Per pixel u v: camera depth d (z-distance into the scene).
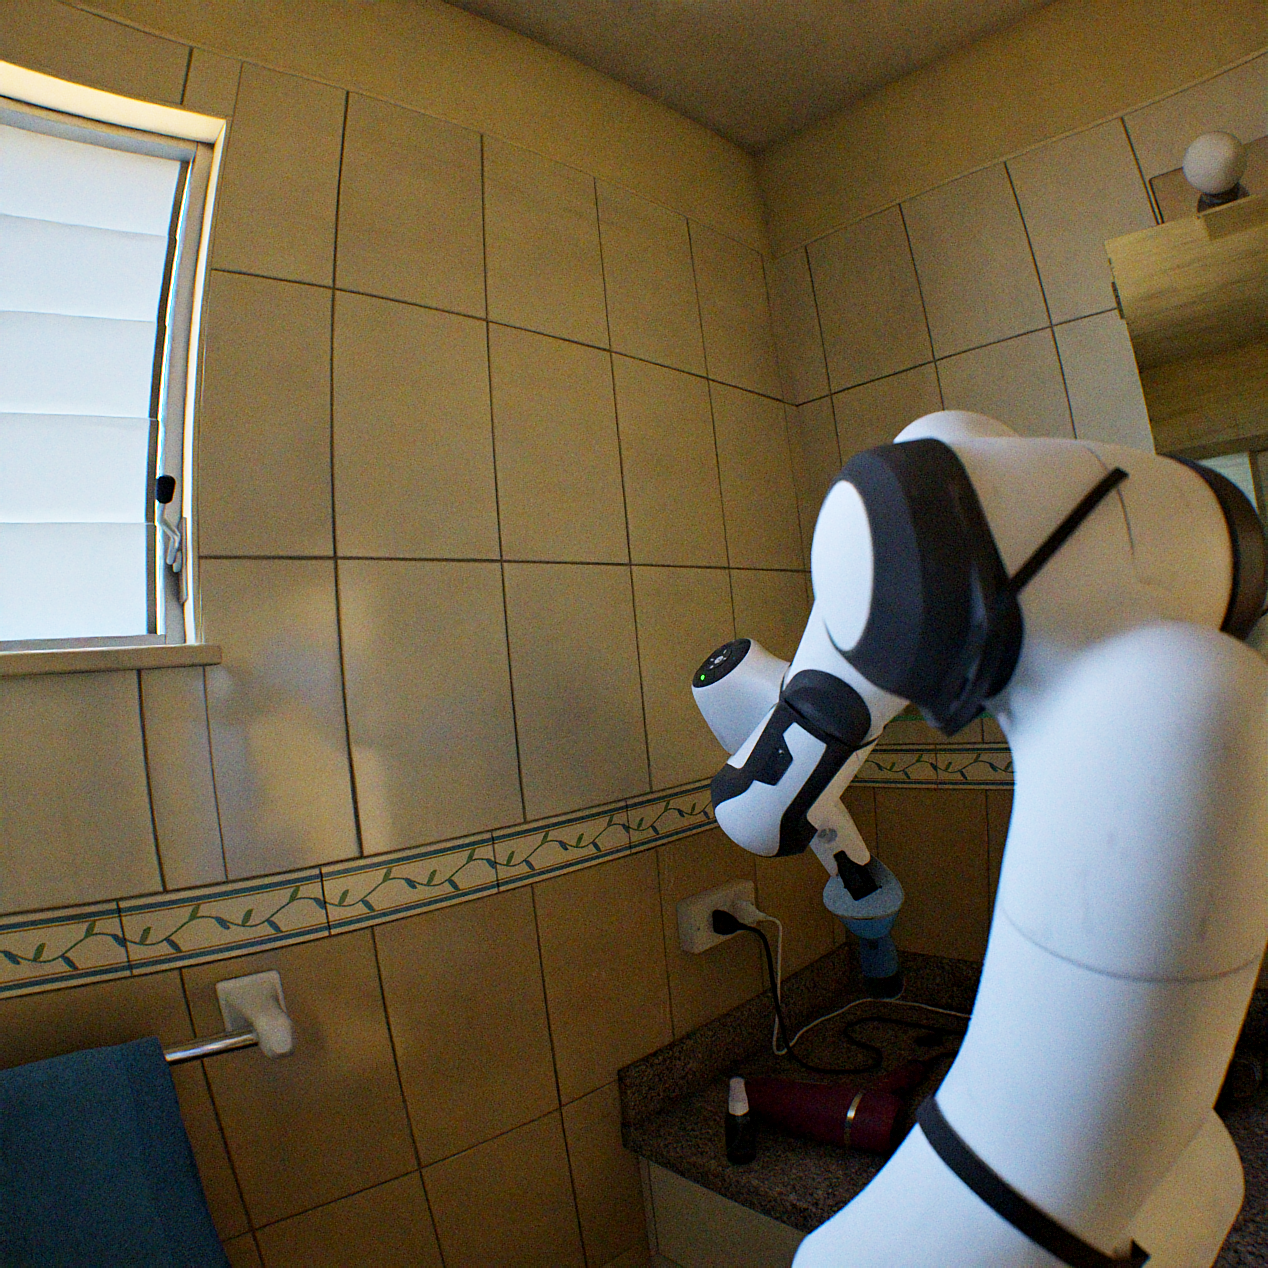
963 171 1.044
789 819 0.579
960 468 0.261
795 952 1.184
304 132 0.726
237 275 0.675
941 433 0.366
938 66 1.047
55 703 0.541
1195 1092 0.199
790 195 1.309
